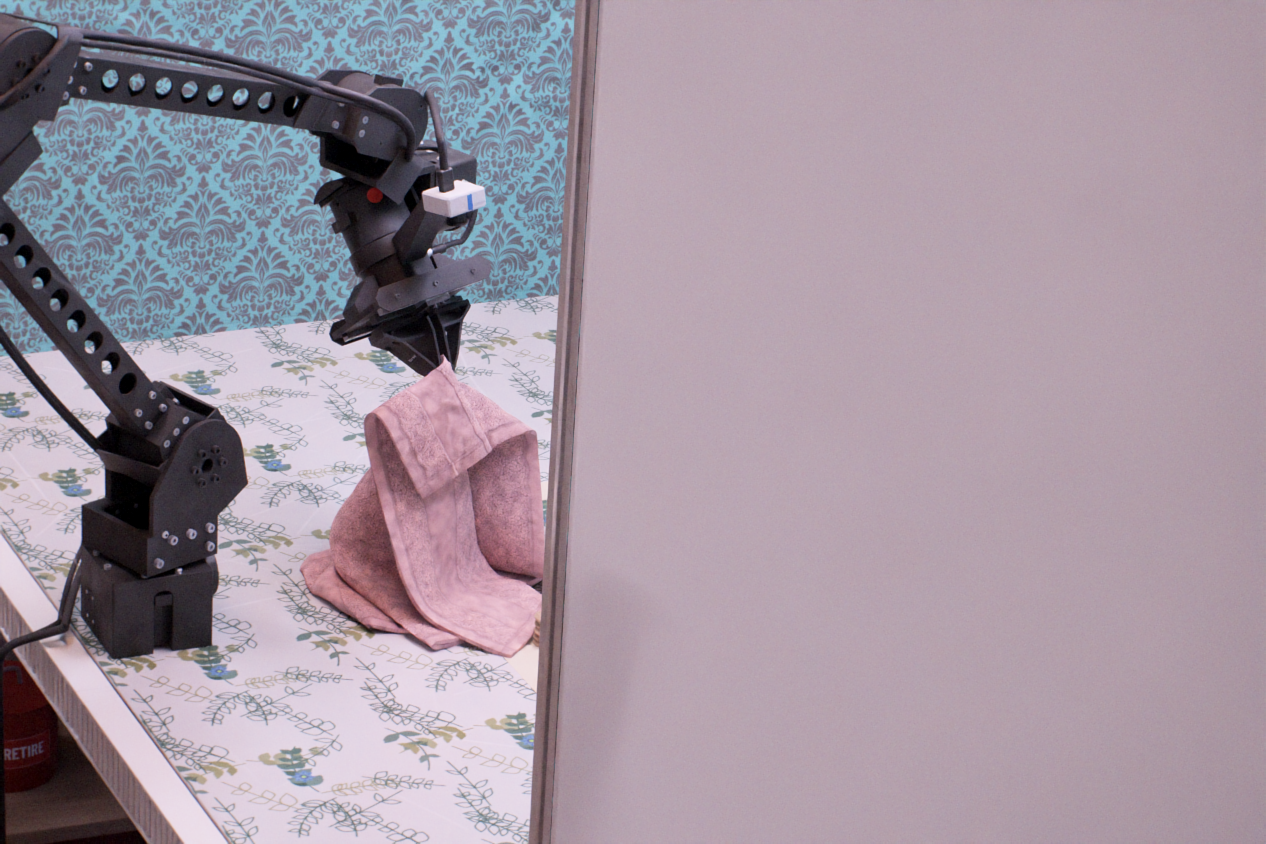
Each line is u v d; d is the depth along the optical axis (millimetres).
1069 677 2267
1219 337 2220
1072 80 2105
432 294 2993
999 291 2137
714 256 2046
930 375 2138
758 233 2052
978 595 2213
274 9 3510
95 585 2965
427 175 3035
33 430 3362
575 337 2039
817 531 2144
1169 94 2138
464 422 3015
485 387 3521
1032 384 2172
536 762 2156
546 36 3646
